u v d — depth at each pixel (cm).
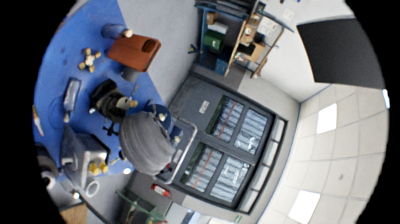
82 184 16.8
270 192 273.0
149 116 36.5
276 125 330.9
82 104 23.1
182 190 259.0
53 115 13.6
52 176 9.9
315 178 170.4
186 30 196.6
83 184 17.1
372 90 84.4
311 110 275.1
